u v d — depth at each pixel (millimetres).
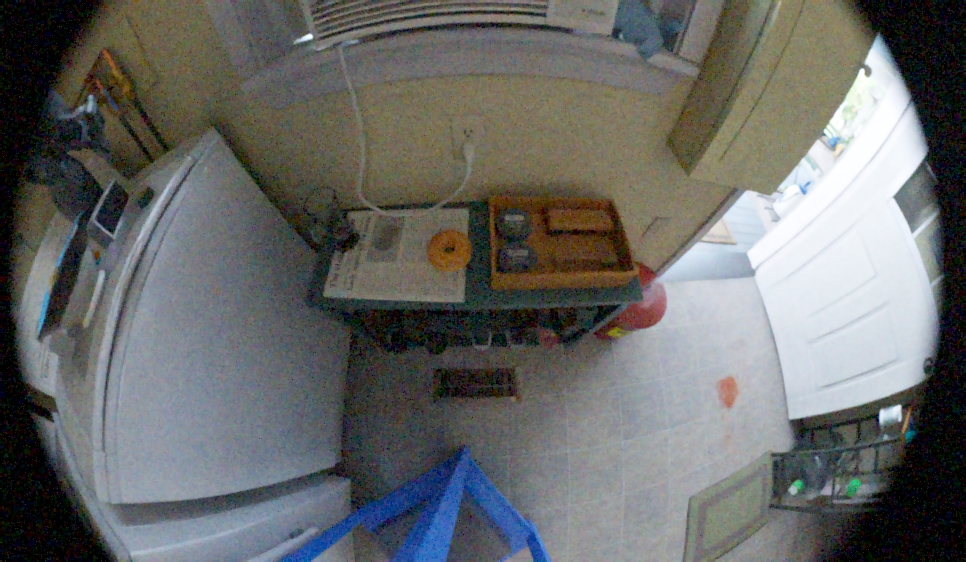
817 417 548
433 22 246
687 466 721
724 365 907
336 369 844
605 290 533
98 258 181
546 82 395
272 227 551
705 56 275
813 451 370
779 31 111
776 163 323
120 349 146
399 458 825
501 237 588
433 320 752
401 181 617
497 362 997
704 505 604
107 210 181
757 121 263
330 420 749
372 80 370
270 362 518
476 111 456
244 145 449
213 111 344
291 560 255
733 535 465
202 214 331
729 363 907
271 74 289
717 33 225
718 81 273
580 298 527
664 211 691
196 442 248
